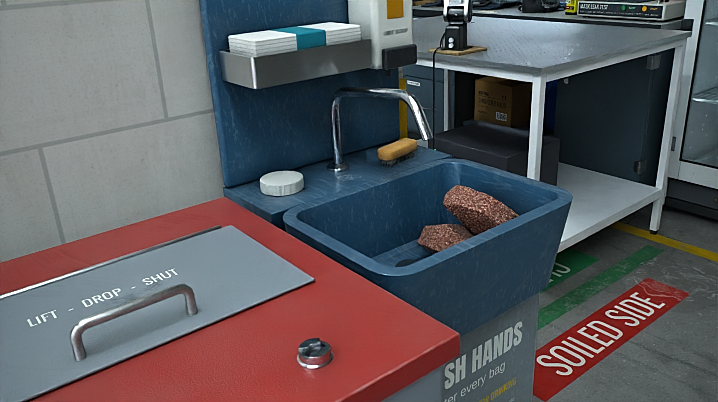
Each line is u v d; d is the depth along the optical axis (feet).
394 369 1.925
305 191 3.555
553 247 3.318
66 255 2.775
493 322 3.391
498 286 3.104
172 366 1.989
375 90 3.366
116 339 2.115
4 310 2.326
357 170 3.849
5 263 2.728
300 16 3.628
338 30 3.412
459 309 2.951
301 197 3.472
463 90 12.523
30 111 3.017
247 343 2.087
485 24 9.763
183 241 2.817
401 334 2.095
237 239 2.811
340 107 3.991
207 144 3.654
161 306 2.302
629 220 9.693
